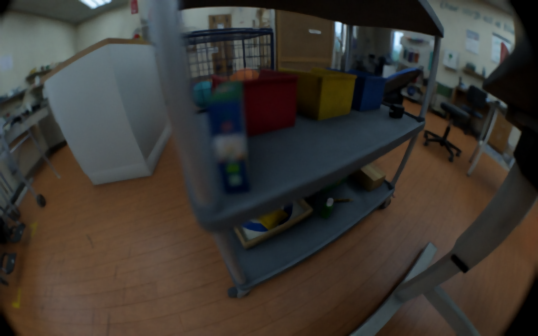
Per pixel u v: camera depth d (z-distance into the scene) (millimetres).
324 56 1345
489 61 827
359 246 621
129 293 451
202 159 159
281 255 486
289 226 556
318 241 515
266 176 267
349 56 646
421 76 2459
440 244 513
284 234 547
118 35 2866
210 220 191
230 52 4613
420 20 228
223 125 179
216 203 194
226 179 224
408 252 541
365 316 383
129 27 2905
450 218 608
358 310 408
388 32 5406
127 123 827
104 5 1923
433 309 293
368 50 6616
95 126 766
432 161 1065
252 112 346
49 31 1004
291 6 401
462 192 733
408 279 406
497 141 1025
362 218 560
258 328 404
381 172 668
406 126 429
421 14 191
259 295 502
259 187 248
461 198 694
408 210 726
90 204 826
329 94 410
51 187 941
